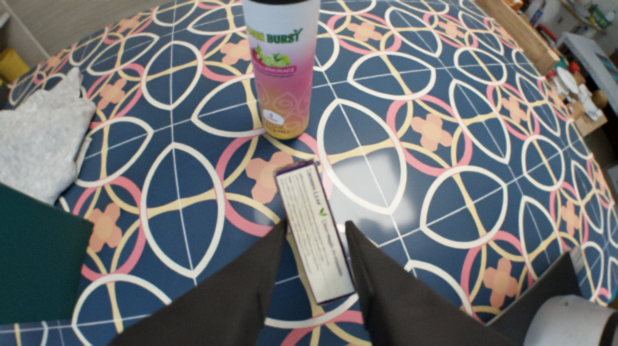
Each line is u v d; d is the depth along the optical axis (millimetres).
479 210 263
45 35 533
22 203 118
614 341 84
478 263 238
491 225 257
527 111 346
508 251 245
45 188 200
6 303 92
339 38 357
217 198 245
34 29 481
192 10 375
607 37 1318
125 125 270
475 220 258
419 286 80
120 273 203
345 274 135
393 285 82
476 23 446
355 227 148
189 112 283
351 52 346
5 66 386
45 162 207
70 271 177
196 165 257
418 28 396
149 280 205
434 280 229
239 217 240
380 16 398
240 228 236
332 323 208
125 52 325
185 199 241
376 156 279
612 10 1130
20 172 184
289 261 228
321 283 135
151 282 205
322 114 295
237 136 275
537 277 232
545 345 143
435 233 249
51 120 205
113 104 282
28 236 125
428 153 287
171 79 303
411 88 327
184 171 253
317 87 312
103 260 204
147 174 248
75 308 177
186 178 250
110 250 210
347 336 203
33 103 227
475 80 355
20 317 104
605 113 1455
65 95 263
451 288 226
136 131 268
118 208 229
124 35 345
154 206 235
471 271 234
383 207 256
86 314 177
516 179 286
